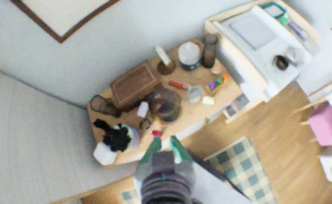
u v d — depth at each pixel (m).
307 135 1.087
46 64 0.469
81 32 0.463
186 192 0.133
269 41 0.631
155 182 0.140
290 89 1.321
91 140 0.789
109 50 0.628
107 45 0.596
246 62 0.586
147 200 0.126
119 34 0.579
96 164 0.702
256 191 1.073
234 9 0.704
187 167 0.170
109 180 0.719
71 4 0.337
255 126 1.315
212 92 0.677
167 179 0.141
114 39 0.589
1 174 0.186
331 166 0.692
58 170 0.432
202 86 0.705
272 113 1.305
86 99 0.843
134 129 0.671
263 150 1.208
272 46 0.621
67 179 0.449
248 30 0.682
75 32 0.446
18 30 0.273
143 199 0.131
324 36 0.672
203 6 0.645
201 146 1.390
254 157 1.209
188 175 0.156
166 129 0.673
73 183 0.467
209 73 0.720
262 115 1.331
